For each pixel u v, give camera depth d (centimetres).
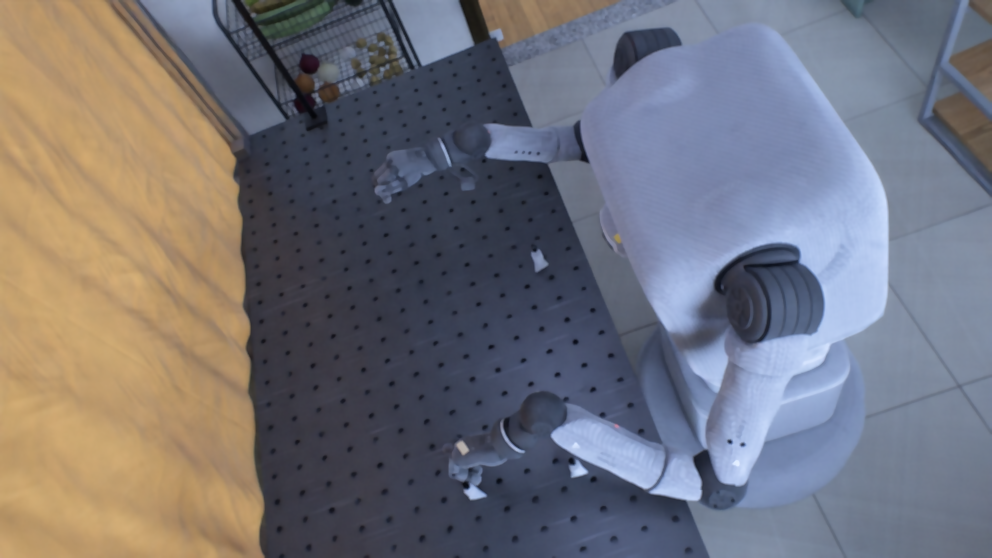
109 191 130.0
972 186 217.8
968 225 212.1
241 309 163.9
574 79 282.1
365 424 142.9
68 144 122.8
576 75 282.9
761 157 103.7
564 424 109.6
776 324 95.5
